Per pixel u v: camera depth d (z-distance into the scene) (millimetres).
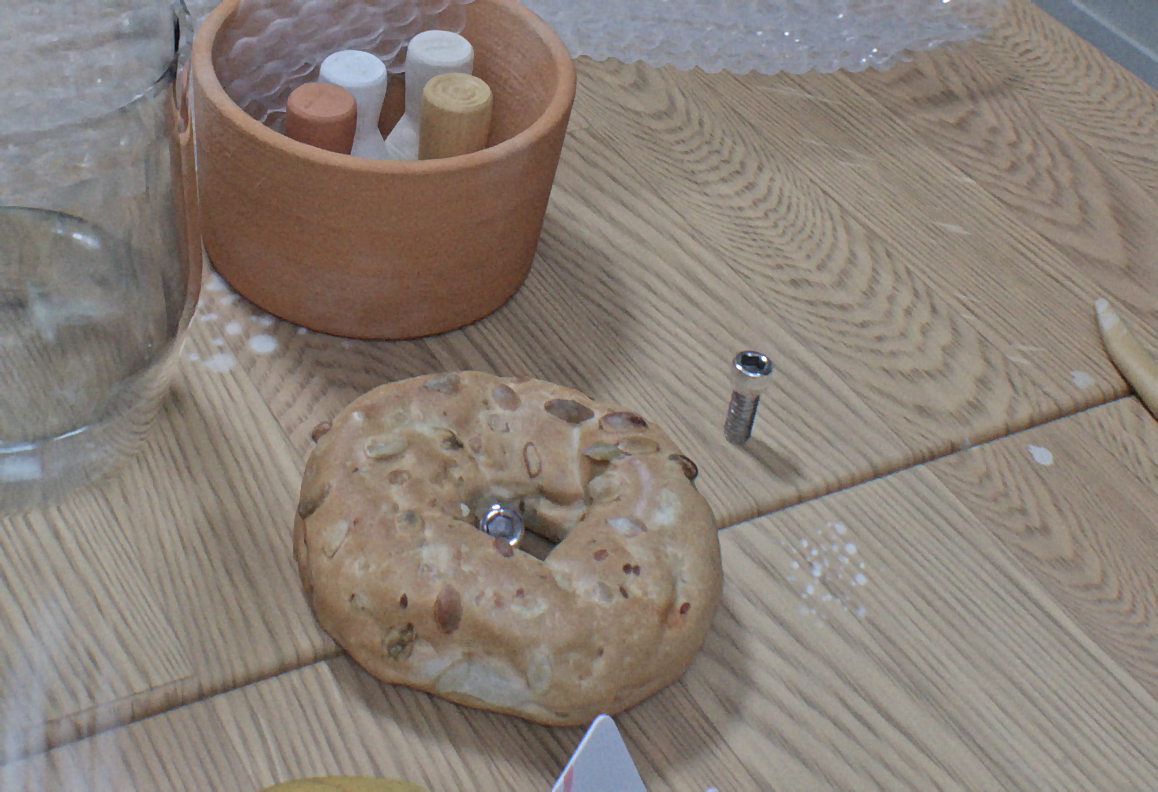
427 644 392
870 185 564
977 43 636
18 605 413
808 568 438
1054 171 577
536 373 486
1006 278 532
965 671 417
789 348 501
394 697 400
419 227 468
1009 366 501
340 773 384
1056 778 395
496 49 530
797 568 438
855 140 583
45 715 390
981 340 509
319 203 466
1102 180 575
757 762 393
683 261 528
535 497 432
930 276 531
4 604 413
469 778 385
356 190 461
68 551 426
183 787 379
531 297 511
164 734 389
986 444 477
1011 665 419
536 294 512
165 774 381
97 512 436
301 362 483
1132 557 448
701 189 557
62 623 410
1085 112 606
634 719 400
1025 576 441
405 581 391
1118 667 421
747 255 532
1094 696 414
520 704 388
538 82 515
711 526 413
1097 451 477
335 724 394
